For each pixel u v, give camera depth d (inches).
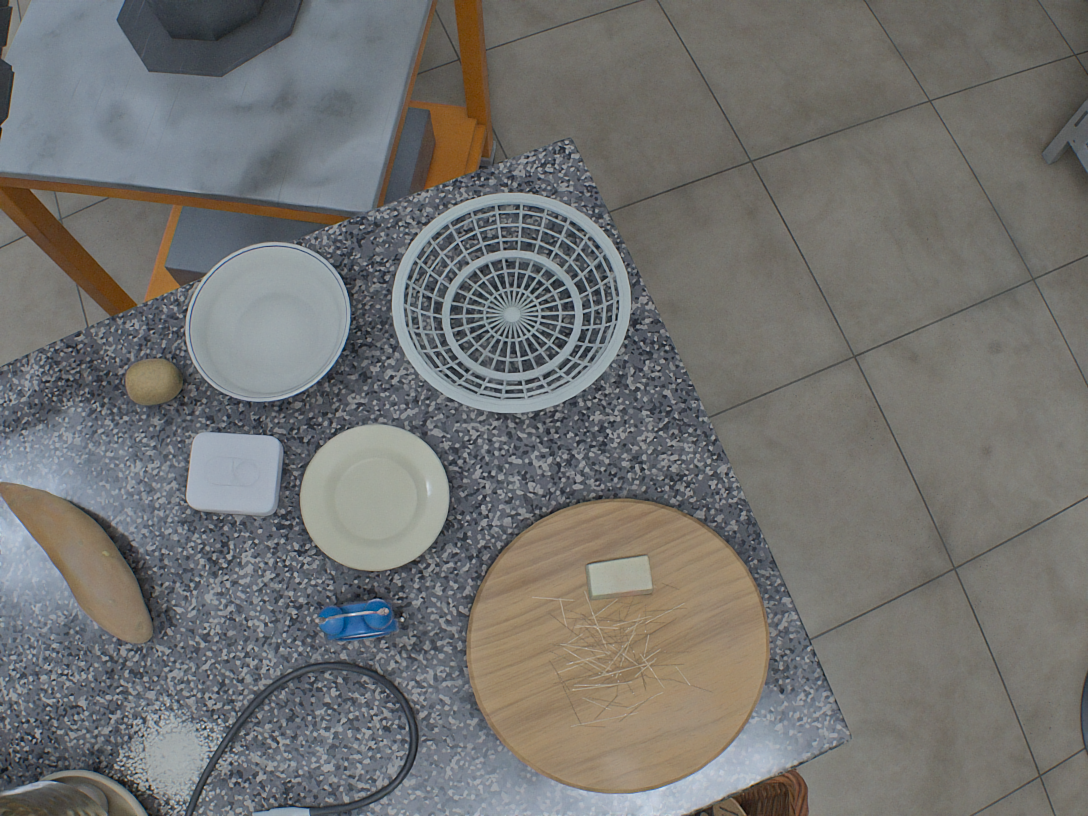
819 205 73.59
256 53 41.53
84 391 36.67
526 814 32.85
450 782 33.14
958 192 73.94
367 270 37.76
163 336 37.19
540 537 33.91
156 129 40.82
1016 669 64.87
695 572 33.57
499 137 75.07
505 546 35.18
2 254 73.22
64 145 40.74
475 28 56.07
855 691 64.78
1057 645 65.21
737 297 71.77
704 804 32.87
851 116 75.55
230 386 35.31
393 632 33.08
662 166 74.39
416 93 76.12
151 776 33.11
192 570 34.98
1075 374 70.22
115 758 33.25
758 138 75.01
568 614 33.26
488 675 32.77
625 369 36.74
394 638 34.39
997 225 73.25
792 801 54.50
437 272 37.72
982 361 70.50
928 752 63.60
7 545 35.18
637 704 32.49
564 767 31.99
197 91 41.26
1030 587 66.31
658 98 75.89
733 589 33.41
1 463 35.98
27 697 33.75
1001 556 66.91
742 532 35.23
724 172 74.27
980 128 75.42
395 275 37.70
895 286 71.97
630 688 32.62
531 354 36.90
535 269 37.72
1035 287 71.97
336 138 40.55
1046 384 70.04
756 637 33.00
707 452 35.96
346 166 40.22
